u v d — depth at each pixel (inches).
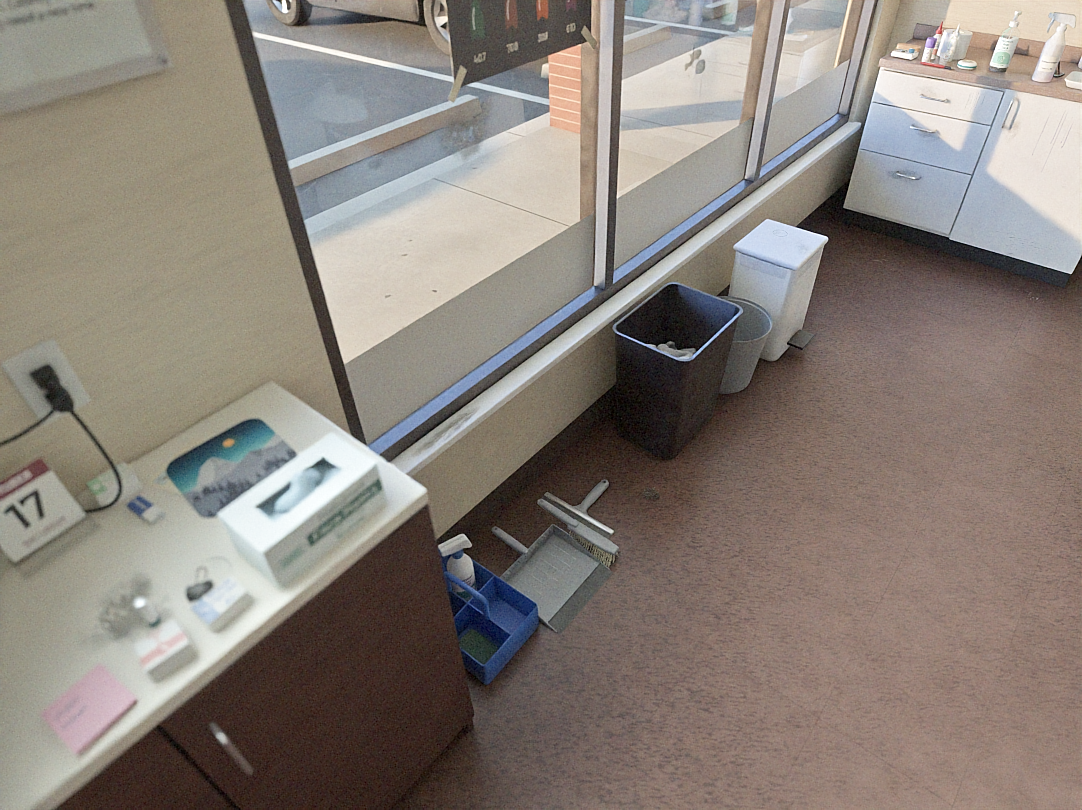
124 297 37.89
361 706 43.96
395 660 44.91
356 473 36.27
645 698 63.70
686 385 77.71
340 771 45.31
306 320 48.40
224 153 38.94
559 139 172.04
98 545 37.28
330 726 42.08
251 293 44.08
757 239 95.62
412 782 55.04
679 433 83.85
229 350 44.54
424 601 44.67
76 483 40.07
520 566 75.02
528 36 57.43
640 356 78.58
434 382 66.89
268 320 45.93
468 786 58.34
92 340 37.48
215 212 39.98
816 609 70.06
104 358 38.40
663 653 67.05
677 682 64.76
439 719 54.02
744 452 87.38
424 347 63.63
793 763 58.77
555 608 71.12
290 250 45.02
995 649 65.86
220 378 44.88
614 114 68.56
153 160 36.11
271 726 37.41
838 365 100.07
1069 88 97.83
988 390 94.77
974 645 66.28
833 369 99.41
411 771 54.01
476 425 68.17
